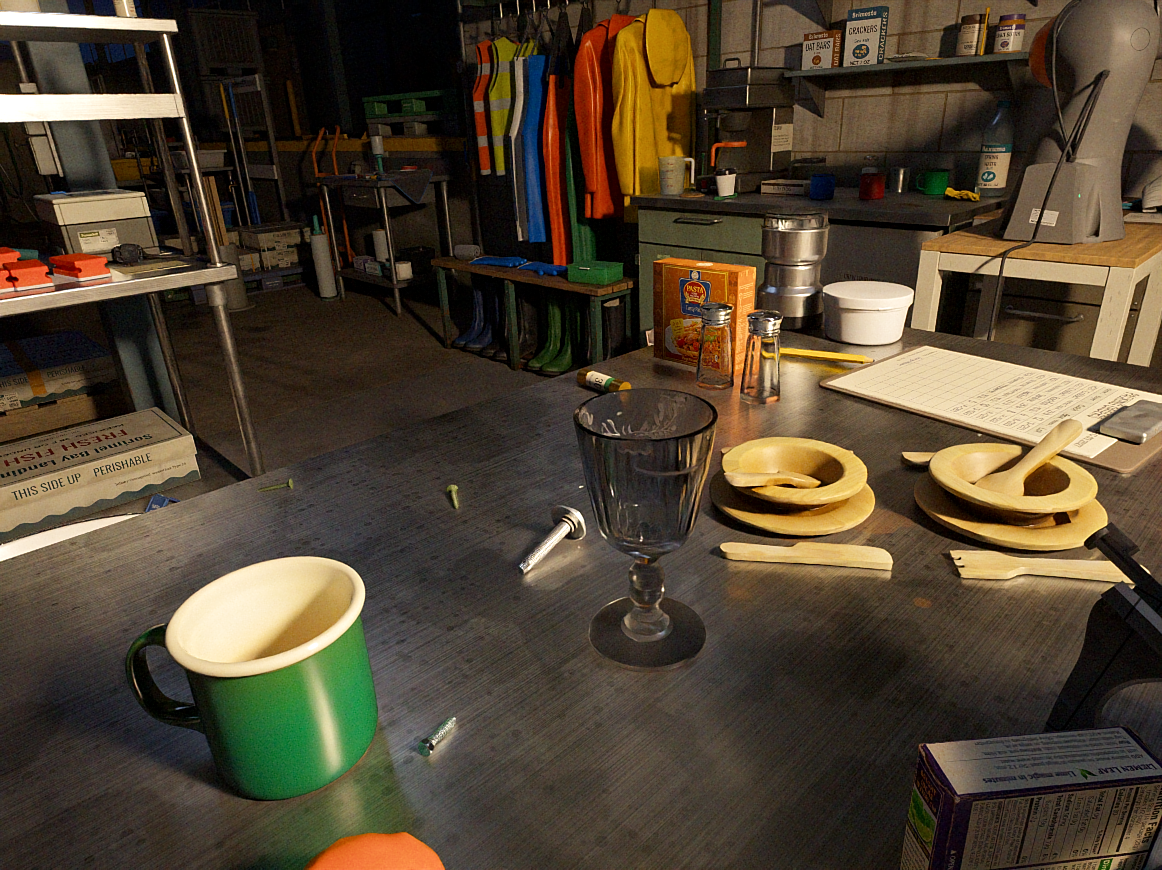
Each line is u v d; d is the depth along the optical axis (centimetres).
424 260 511.0
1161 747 36.9
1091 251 139.2
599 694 41.9
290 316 513.8
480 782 36.6
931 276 156.3
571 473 68.2
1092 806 26.9
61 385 324.1
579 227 370.1
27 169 1165.9
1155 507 58.4
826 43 279.5
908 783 35.5
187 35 1218.7
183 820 35.2
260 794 35.5
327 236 543.1
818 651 44.5
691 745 38.2
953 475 57.3
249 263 592.6
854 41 273.0
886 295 98.3
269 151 698.9
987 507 55.2
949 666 42.8
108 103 160.2
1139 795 26.9
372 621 48.9
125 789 37.0
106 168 244.9
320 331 472.2
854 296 98.7
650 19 306.5
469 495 64.9
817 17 294.0
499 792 36.0
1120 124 141.4
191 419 251.0
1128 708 39.4
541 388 90.1
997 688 41.1
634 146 324.2
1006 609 47.4
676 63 320.6
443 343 434.9
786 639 45.6
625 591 50.9
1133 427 68.6
